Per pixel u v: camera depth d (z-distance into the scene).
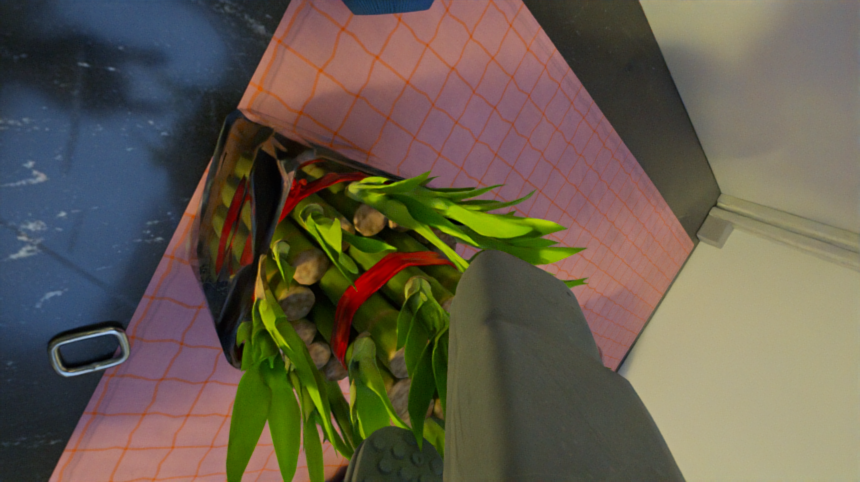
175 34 0.205
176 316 0.260
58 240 0.211
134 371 0.259
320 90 0.255
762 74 0.393
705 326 0.702
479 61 0.314
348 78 0.262
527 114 0.365
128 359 0.254
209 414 0.303
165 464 0.298
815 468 0.570
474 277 0.060
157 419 0.281
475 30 0.301
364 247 0.128
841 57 0.327
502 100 0.342
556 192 0.436
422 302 0.123
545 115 0.379
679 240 0.685
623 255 0.586
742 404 0.641
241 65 0.226
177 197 0.234
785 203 0.617
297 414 0.144
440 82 0.302
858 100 0.359
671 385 0.709
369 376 0.124
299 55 0.240
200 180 0.238
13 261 0.204
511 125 0.360
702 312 0.711
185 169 0.231
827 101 0.380
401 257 0.156
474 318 0.052
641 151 0.503
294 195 0.177
